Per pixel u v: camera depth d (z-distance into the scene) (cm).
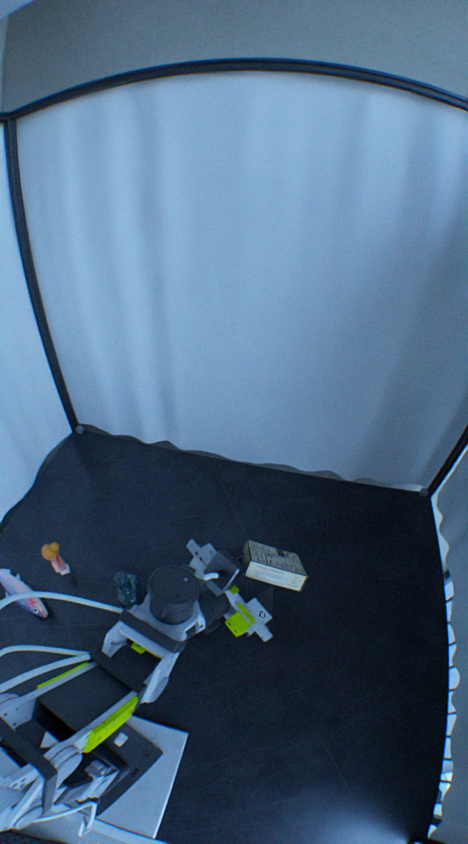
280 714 43.7
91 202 54.6
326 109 36.7
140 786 29.9
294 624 58.1
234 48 32.3
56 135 44.6
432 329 57.1
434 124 32.3
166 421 91.8
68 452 91.7
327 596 62.6
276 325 64.7
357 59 29.7
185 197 51.8
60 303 73.0
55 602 57.9
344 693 46.0
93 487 82.8
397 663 49.4
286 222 51.3
